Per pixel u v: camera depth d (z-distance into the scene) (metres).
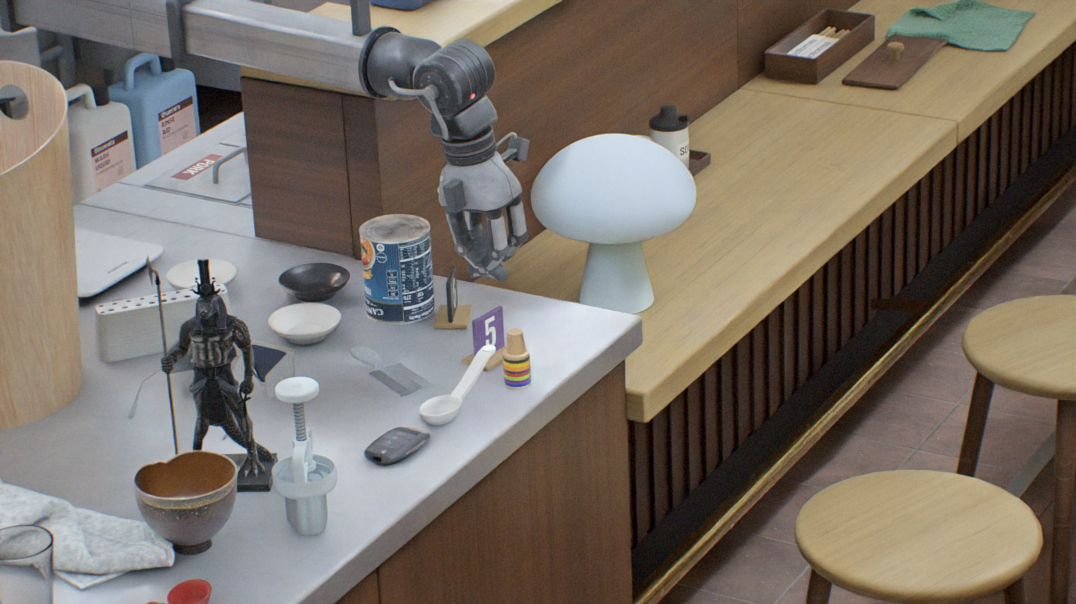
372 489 2.943
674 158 3.542
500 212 3.024
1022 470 4.674
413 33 3.512
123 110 5.920
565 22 3.812
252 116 3.519
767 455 4.736
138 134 6.036
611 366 3.270
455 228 3.066
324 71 3.067
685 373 3.463
